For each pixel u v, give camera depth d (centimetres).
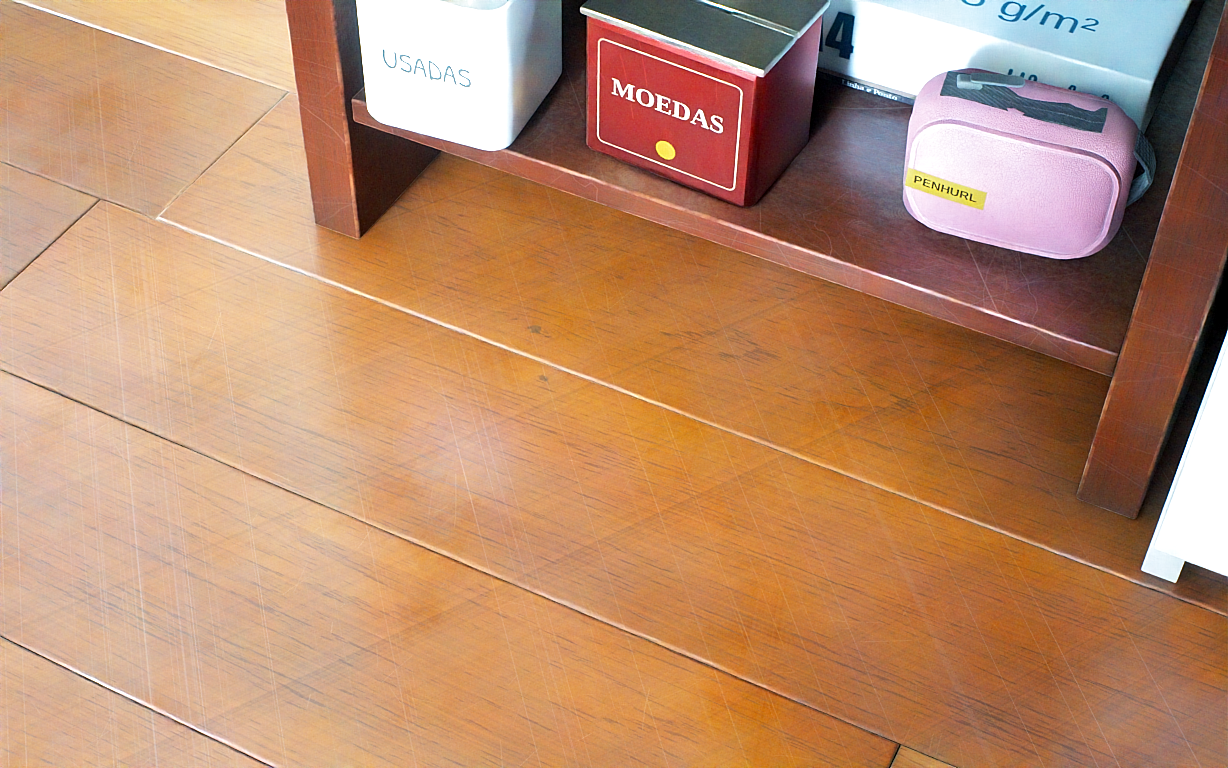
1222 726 82.8
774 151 91.6
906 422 95.8
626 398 96.7
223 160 110.2
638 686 83.9
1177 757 81.6
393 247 104.8
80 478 92.3
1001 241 89.3
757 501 91.9
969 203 87.6
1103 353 85.7
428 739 81.8
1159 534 84.0
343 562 88.8
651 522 90.8
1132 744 82.0
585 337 99.9
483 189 108.6
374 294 102.1
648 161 93.4
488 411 95.9
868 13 95.3
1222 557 83.0
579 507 91.4
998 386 97.7
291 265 103.7
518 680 84.1
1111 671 84.8
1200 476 80.4
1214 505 81.1
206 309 101.1
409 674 84.2
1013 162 85.6
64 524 90.2
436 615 86.6
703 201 92.6
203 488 91.9
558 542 89.8
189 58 117.6
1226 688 84.2
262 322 100.4
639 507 91.5
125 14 120.9
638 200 93.3
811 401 96.7
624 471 93.1
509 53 90.9
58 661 84.4
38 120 112.8
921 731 82.4
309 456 93.5
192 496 91.6
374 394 96.7
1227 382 76.2
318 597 87.2
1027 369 98.6
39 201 107.4
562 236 105.7
